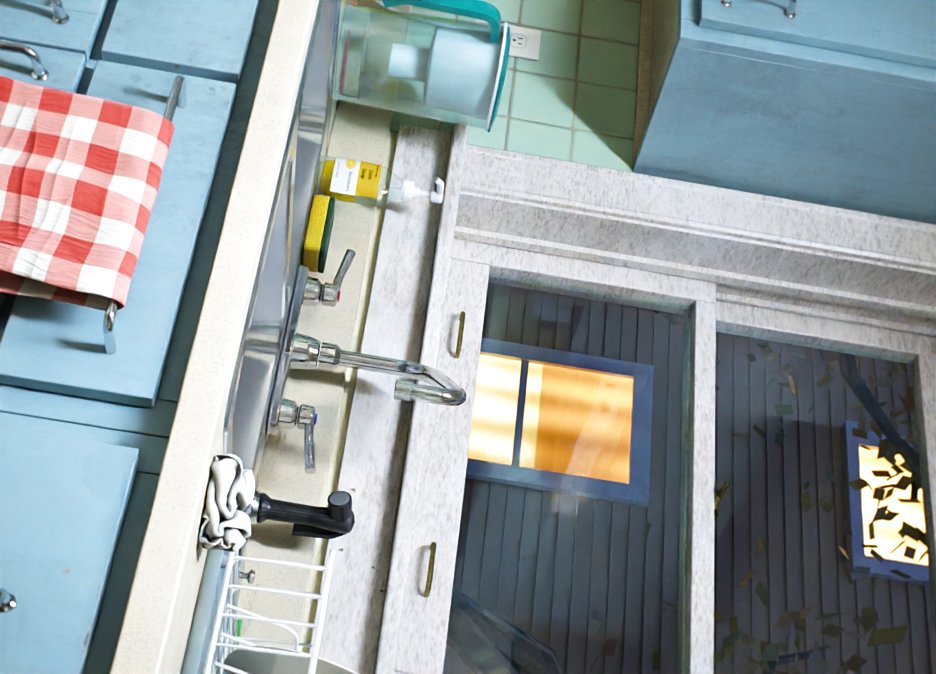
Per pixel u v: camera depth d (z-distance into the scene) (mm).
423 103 2390
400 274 2179
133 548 1274
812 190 2360
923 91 2159
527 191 2305
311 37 1642
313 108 2111
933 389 2395
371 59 2405
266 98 1528
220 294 1384
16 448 1290
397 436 2025
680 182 2350
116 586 1253
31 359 1341
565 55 2495
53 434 1324
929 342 2448
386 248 2202
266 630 1837
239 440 1832
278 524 1920
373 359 1980
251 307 1431
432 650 1980
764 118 2239
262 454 1913
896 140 2248
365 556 1918
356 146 2297
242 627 1835
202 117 1529
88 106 1440
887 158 2282
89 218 1364
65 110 1434
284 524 1921
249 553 1892
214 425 1307
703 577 2096
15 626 1201
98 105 1443
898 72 2141
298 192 2064
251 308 1431
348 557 1914
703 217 2324
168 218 1451
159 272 1414
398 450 2013
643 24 2557
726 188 2378
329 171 2262
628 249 2367
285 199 1696
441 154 2320
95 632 1228
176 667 1305
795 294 2398
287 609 1857
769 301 2437
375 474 1987
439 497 2110
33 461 1285
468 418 2190
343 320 2112
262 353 1904
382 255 2194
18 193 1362
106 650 1220
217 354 1347
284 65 1557
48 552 1240
